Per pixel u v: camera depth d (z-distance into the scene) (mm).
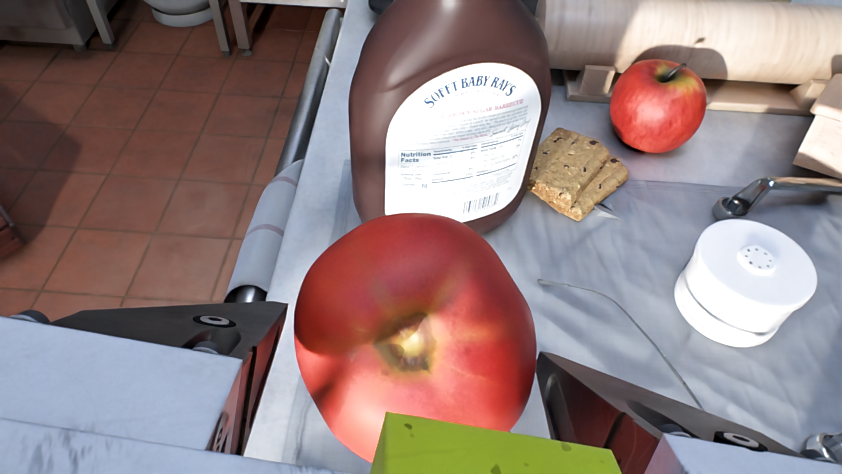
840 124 404
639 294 377
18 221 1564
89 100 1900
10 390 75
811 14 466
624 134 454
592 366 343
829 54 467
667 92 423
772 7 469
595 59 481
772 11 467
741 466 96
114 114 1859
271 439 310
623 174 434
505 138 331
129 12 2249
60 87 1939
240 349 102
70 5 1925
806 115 503
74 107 1875
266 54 2098
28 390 76
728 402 331
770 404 331
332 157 453
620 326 361
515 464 67
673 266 392
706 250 344
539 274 385
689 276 357
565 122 489
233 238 1549
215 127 1833
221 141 1792
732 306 332
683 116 425
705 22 464
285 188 563
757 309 323
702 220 421
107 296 1419
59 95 1912
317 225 408
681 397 331
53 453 67
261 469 72
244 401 111
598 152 431
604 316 366
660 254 399
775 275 334
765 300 322
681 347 353
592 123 489
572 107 502
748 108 501
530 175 415
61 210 1593
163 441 73
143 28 2183
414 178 336
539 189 411
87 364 83
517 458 68
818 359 351
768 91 512
